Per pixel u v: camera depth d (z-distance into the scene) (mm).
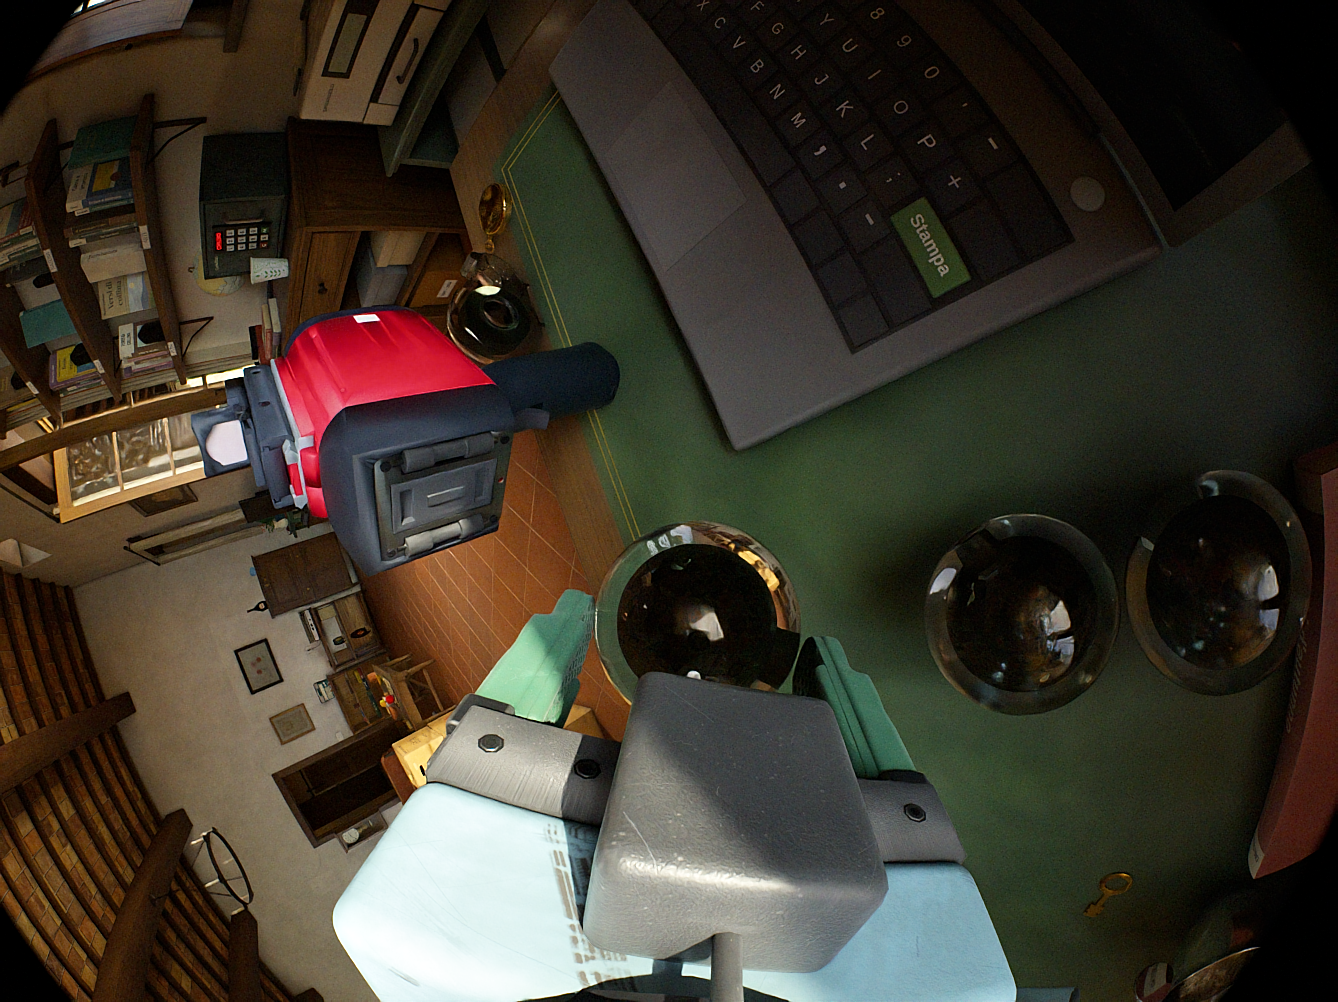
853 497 231
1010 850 200
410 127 791
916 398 195
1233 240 76
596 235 299
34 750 1337
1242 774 95
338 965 4119
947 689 217
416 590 3702
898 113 143
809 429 238
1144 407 126
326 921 4301
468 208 399
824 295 195
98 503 1931
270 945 3646
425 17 564
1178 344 109
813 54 153
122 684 3532
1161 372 117
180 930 2209
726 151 201
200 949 2356
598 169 280
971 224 142
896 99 141
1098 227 109
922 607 218
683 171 221
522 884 50
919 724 233
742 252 215
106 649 3480
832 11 138
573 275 326
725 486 287
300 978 3682
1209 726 115
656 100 216
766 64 169
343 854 4817
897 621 230
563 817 64
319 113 668
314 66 553
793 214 190
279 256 1102
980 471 183
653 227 246
